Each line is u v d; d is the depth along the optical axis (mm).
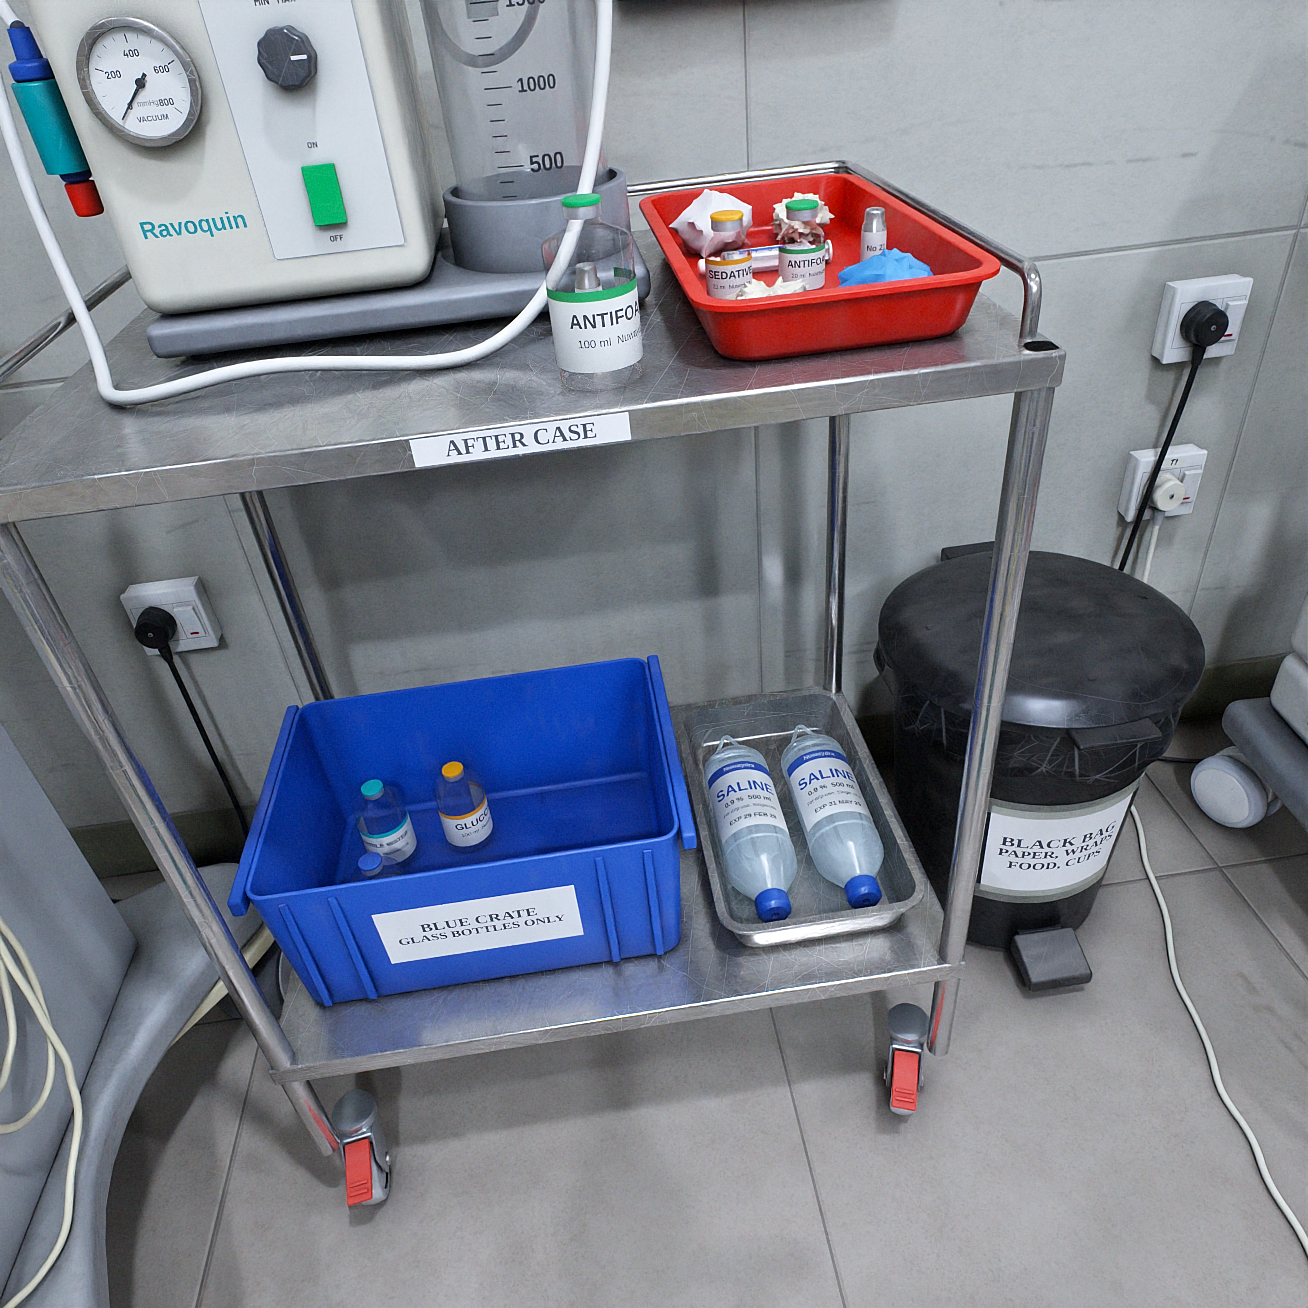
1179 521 1244
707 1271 902
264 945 1044
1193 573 1294
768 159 944
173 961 968
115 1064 879
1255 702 1197
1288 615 1356
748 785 969
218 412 578
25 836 829
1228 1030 1049
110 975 929
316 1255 943
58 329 628
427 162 705
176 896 702
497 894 811
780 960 877
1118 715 894
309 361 595
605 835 1014
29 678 1178
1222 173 1001
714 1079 1054
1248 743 1169
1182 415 1157
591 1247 927
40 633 567
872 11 883
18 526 1067
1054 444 1159
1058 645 949
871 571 1232
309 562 1133
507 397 556
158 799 662
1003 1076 1029
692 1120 1019
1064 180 987
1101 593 1015
